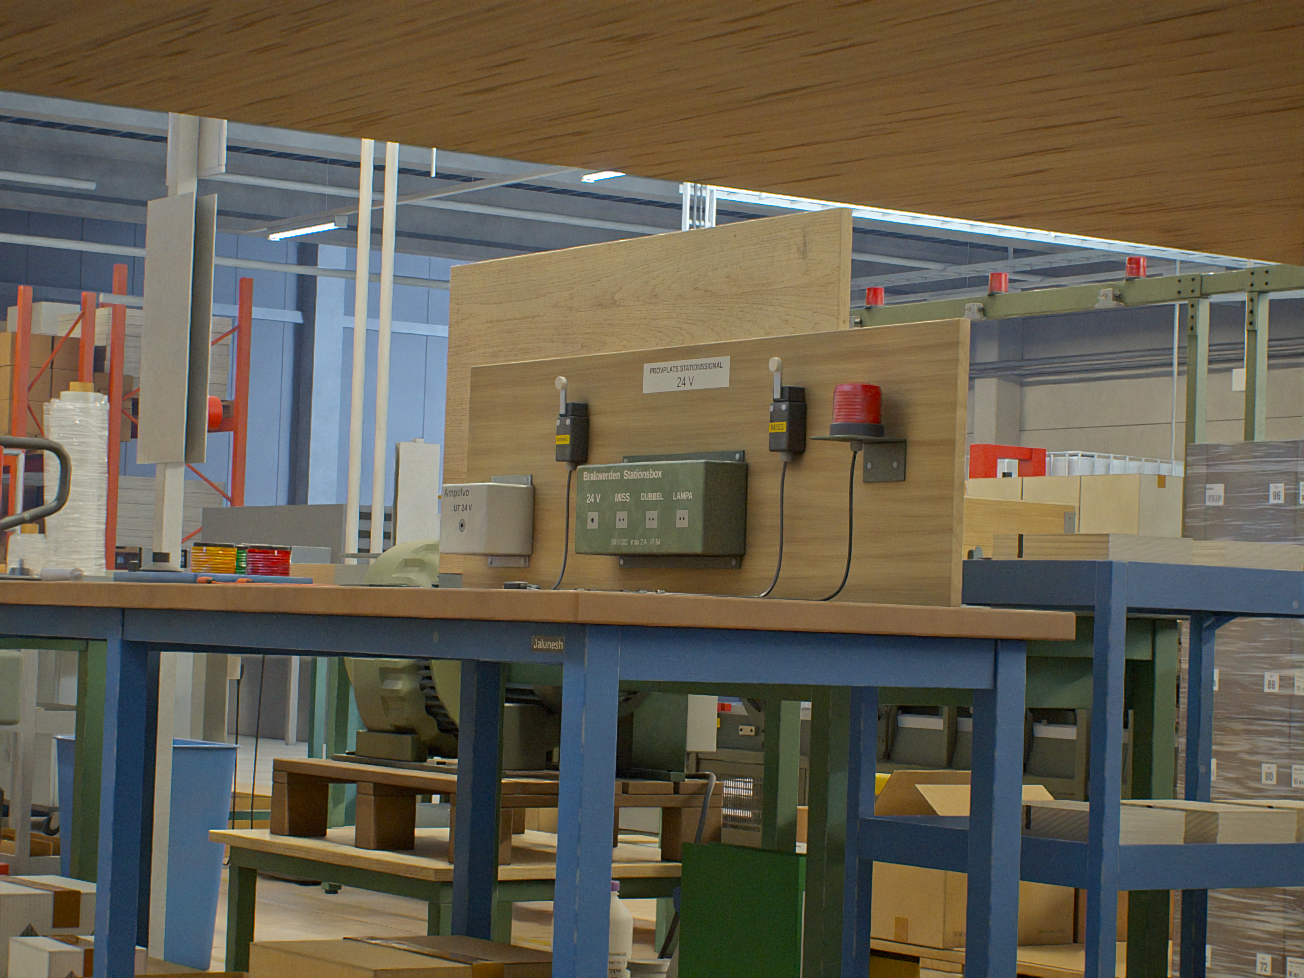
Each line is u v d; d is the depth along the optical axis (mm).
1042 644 4381
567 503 4250
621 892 5269
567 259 4698
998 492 14357
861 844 4042
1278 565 3917
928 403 3641
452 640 3515
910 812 7037
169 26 268
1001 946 3592
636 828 10968
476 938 4330
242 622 3958
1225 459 6099
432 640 3553
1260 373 9155
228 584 3903
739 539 3925
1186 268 27115
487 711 4586
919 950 6791
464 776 4586
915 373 3664
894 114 300
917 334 3665
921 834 3941
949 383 3611
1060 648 4400
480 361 4897
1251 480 6036
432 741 5457
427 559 5462
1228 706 6046
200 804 7050
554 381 4334
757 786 10420
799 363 3857
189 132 5756
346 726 9207
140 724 4270
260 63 284
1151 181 337
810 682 3447
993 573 3852
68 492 7137
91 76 294
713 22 258
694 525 3906
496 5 254
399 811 5387
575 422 4239
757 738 10515
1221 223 368
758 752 10417
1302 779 5879
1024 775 9289
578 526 4132
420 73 286
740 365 3962
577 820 3269
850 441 3676
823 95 290
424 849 5425
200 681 9957
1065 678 4459
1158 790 4496
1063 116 297
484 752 4582
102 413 7551
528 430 4384
